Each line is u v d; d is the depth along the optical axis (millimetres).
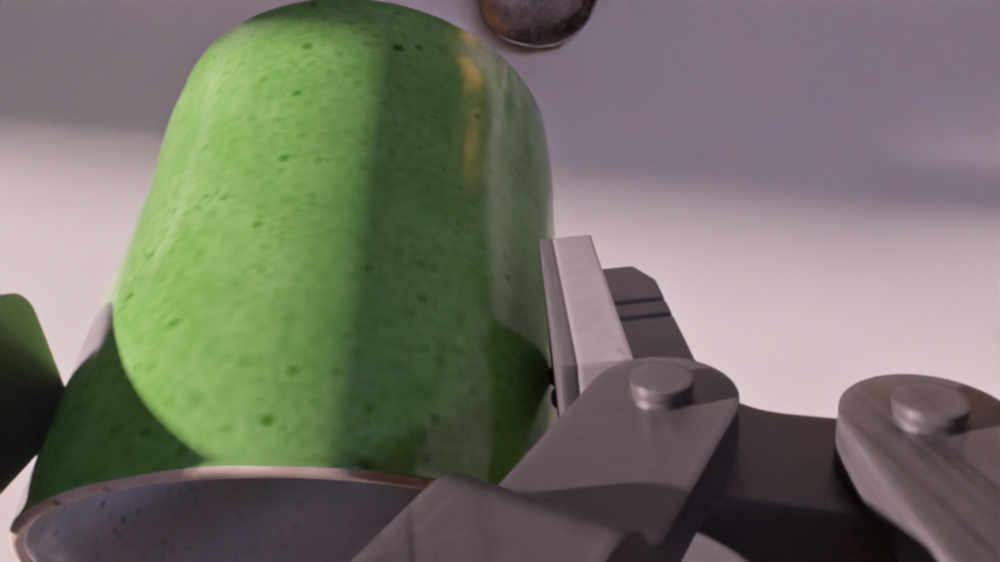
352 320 91
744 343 246
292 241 98
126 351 93
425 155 114
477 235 110
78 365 101
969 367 246
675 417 57
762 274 247
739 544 57
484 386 94
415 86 122
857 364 246
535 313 112
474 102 128
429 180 111
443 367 92
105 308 105
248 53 126
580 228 247
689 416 57
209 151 114
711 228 247
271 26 129
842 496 54
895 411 53
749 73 248
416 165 112
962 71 247
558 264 90
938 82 247
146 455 81
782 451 59
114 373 91
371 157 110
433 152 115
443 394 90
